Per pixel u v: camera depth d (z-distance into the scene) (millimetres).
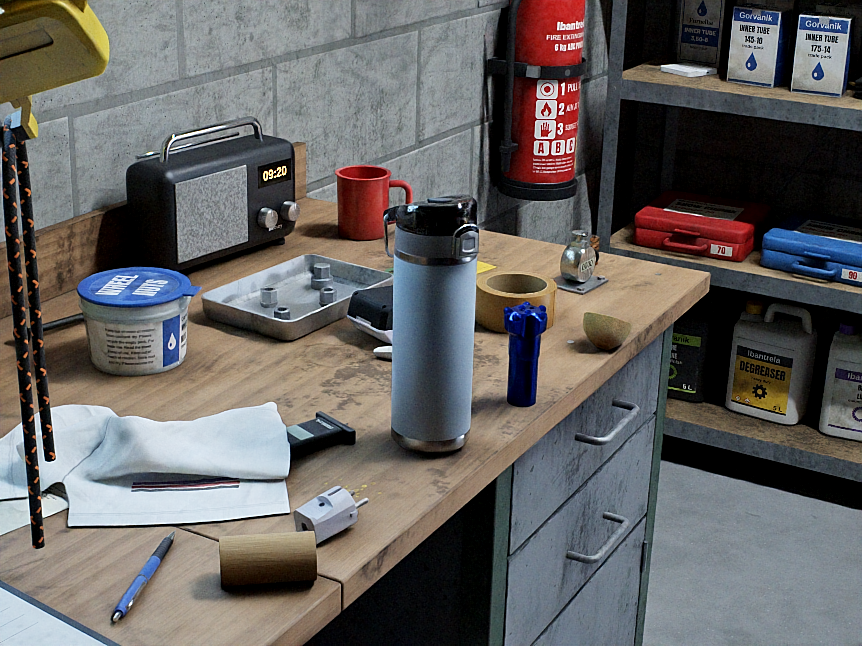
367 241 1999
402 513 1241
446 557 1561
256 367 1549
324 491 1277
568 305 1766
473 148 2760
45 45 970
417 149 2556
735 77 3068
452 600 1577
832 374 3159
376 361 1574
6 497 1241
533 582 1642
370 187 1970
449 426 1336
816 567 2900
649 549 2054
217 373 1530
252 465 1287
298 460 1335
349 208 1985
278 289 1786
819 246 3022
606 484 1811
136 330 1492
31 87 993
